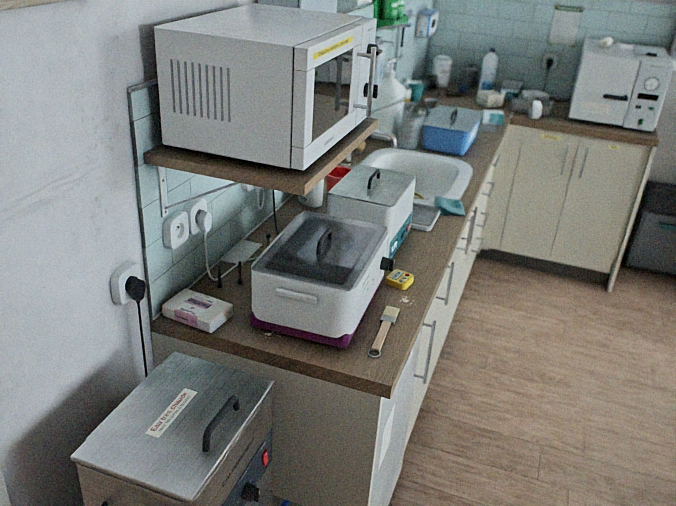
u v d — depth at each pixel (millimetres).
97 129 1244
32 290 1171
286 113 1264
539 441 2542
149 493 1113
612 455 2500
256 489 1308
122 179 1353
